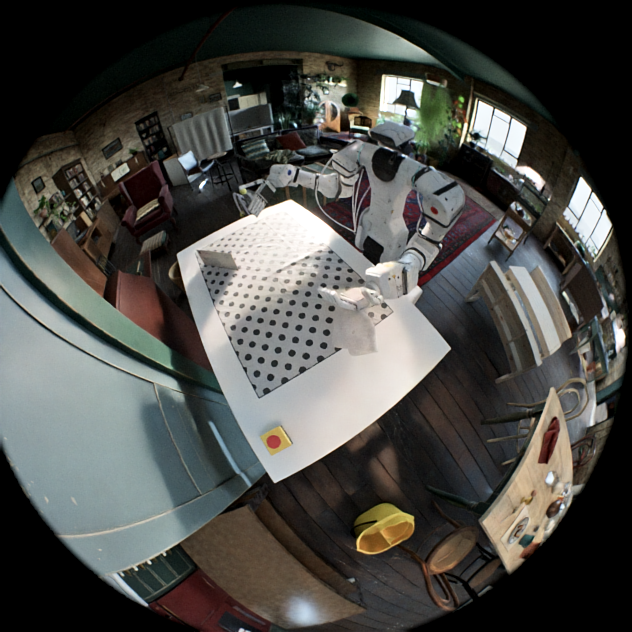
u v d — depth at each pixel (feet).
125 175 9.077
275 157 7.086
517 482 0.983
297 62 7.599
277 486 3.416
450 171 11.490
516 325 3.094
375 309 2.457
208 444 2.075
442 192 1.397
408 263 1.908
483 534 1.582
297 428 1.886
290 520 2.986
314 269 2.808
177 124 6.500
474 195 9.263
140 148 8.614
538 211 4.611
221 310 2.590
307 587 1.215
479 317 4.914
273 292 2.665
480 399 3.805
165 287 6.199
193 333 4.129
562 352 3.634
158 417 1.512
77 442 0.479
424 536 2.289
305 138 8.269
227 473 1.954
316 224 3.314
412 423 3.844
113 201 9.932
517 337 2.949
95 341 1.090
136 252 7.650
